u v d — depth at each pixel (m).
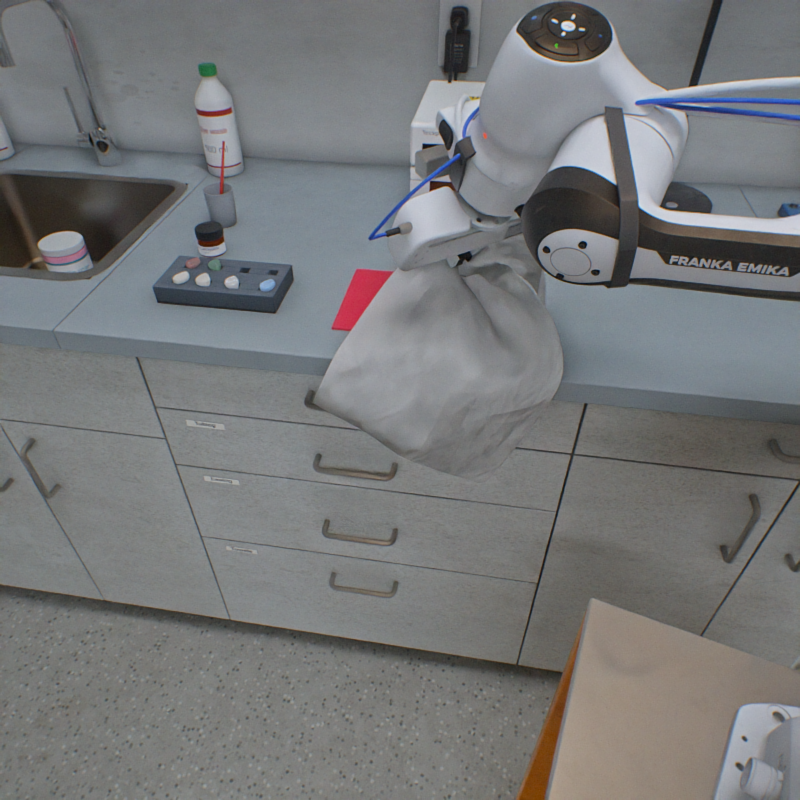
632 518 0.944
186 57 1.190
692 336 0.811
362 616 1.275
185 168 1.249
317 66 1.162
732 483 0.863
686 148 1.150
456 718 1.319
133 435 1.013
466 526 1.024
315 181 1.197
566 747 0.472
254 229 1.048
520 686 1.369
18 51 1.237
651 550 0.986
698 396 0.727
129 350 0.831
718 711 0.492
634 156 0.477
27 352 0.924
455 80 1.114
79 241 1.218
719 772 0.456
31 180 1.231
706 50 0.973
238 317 0.851
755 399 0.719
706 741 0.475
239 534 1.151
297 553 1.161
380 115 1.200
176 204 1.123
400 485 0.983
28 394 0.987
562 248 0.483
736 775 0.450
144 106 1.266
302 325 0.836
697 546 0.961
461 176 0.594
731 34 1.026
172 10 1.141
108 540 1.242
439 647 1.307
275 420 0.935
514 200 0.594
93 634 1.466
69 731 1.306
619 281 0.495
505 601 1.151
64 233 1.244
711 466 0.848
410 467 0.951
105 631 1.471
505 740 1.287
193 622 1.487
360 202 1.125
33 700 1.354
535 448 0.881
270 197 1.143
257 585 1.263
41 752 1.277
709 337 0.809
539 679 1.380
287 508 1.073
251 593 1.288
